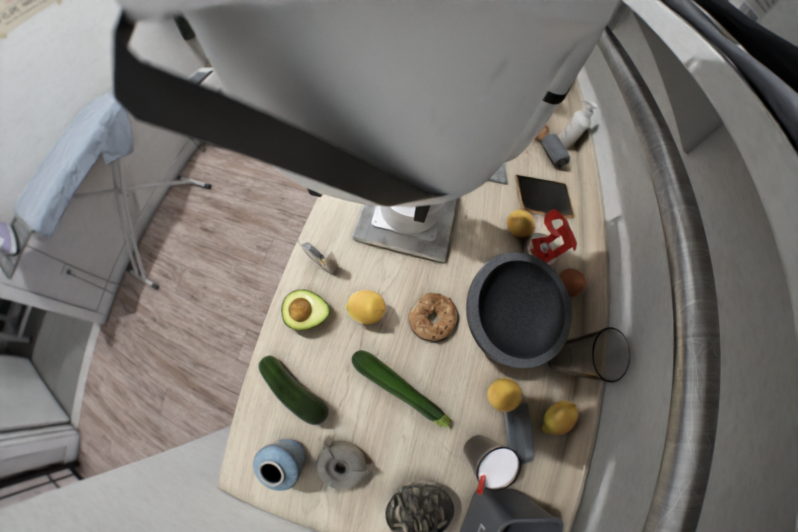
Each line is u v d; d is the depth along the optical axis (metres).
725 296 0.218
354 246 0.515
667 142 0.122
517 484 0.376
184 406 1.006
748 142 0.057
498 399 0.385
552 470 0.389
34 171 0.471
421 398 0.402
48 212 0.453
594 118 0.663
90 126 0.584
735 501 0.093
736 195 0.219
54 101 0.467
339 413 0.398
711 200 0.265
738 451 0.122
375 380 0.399
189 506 0.222
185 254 1.316
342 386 0.417
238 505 0.288
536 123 0.248
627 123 0.505
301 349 0.430
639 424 0.288
